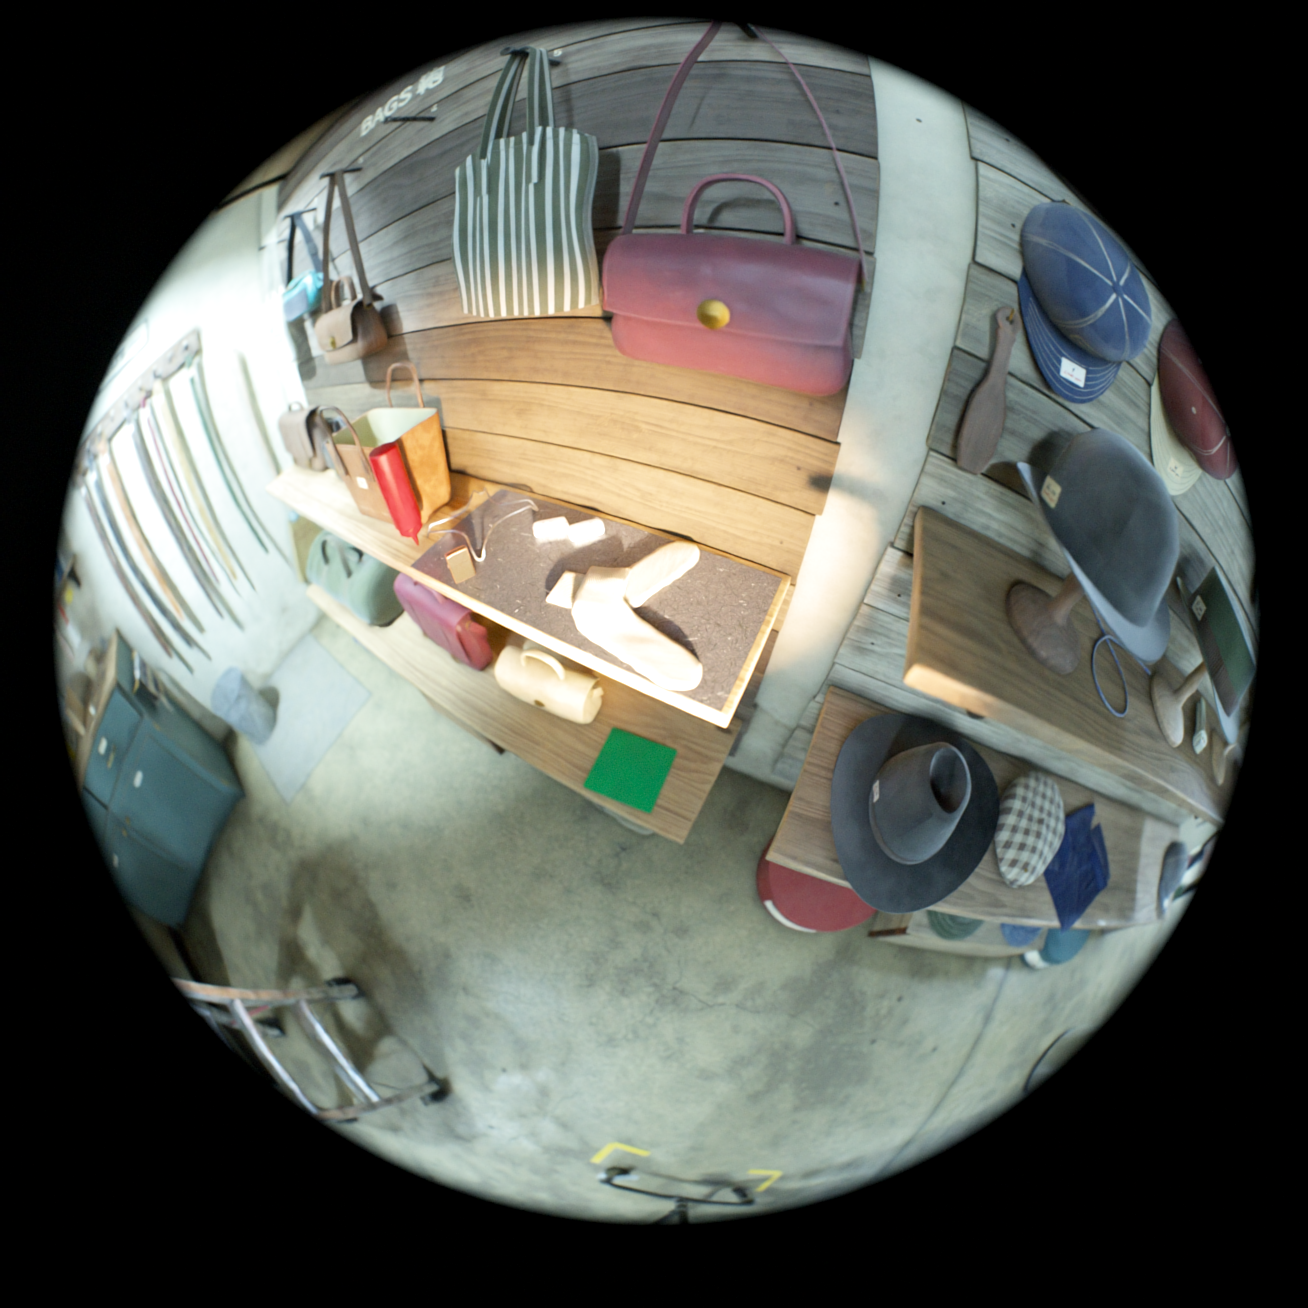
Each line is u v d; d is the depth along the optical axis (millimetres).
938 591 372
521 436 729
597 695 973
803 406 472
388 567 1138
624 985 871
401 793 1210
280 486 970
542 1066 660
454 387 706
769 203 291
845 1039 689
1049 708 277
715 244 291
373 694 1453
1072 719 266
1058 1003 438
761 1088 605
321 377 871
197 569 951
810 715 902
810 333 309
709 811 1226
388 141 241
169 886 475
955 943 698
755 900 1038
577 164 257
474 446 805
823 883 915
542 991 841
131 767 446
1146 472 141
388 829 1120
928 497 465
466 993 800
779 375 361
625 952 940
